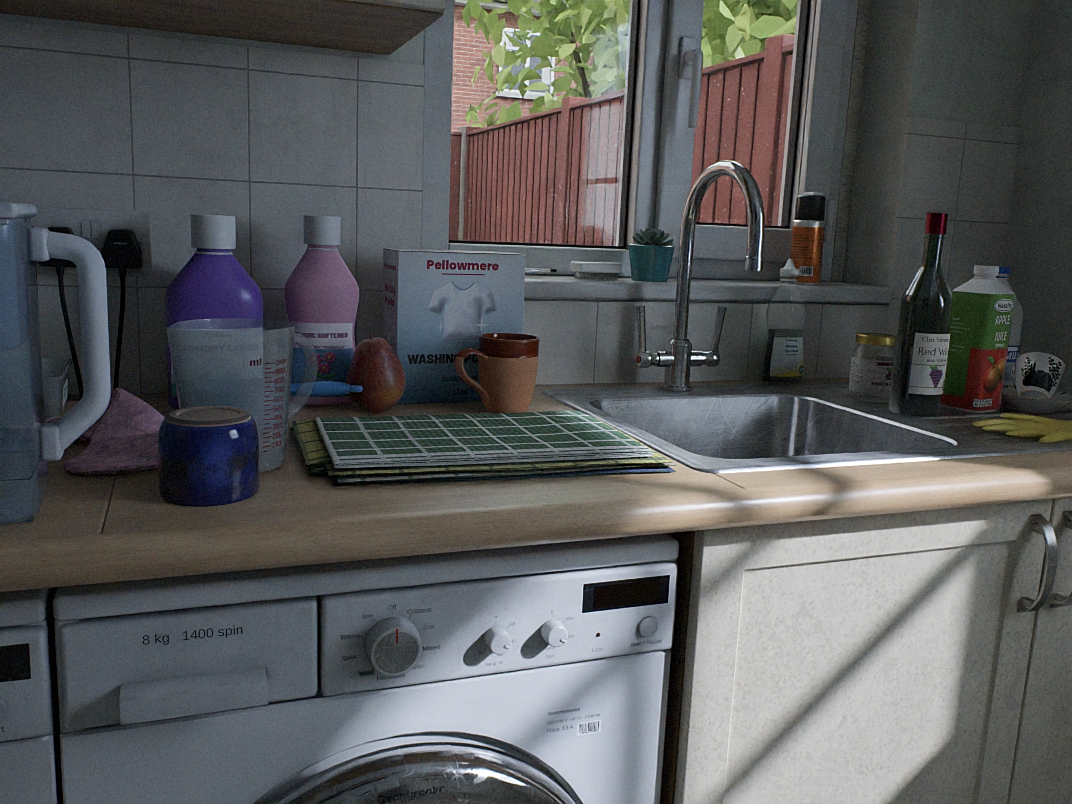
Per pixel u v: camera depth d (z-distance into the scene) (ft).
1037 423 4.349
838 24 5.603
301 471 3.075
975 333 4.645
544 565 3.020
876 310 5.653
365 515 2.650
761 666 3.370
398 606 2.857
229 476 2.675
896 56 5.562
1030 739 3.951
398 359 4.026
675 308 4.845
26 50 3.839
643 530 2.925
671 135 5.347
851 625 3.489
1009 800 3.983
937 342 4.474
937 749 3.782
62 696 2.568
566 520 2.817
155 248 4.153
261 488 2.865
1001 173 5.802
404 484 2.976
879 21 5.689
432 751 2.918
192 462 2.631
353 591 2.810
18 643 2.485
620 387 4.907
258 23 3.780
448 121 4.947
